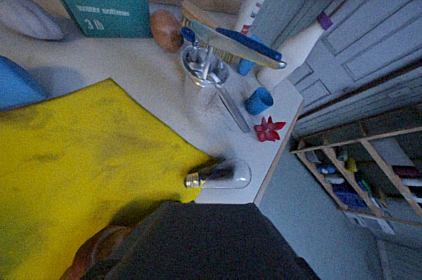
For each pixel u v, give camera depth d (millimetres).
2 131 125
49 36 165
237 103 333
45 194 124
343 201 1802
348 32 1105
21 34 162
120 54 219
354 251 1752
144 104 208
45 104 147
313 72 1443
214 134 257
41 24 152
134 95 205
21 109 137
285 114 449
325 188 1821
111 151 162
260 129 308
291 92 558
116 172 157
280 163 1661
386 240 2118
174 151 202
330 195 1993
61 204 126
